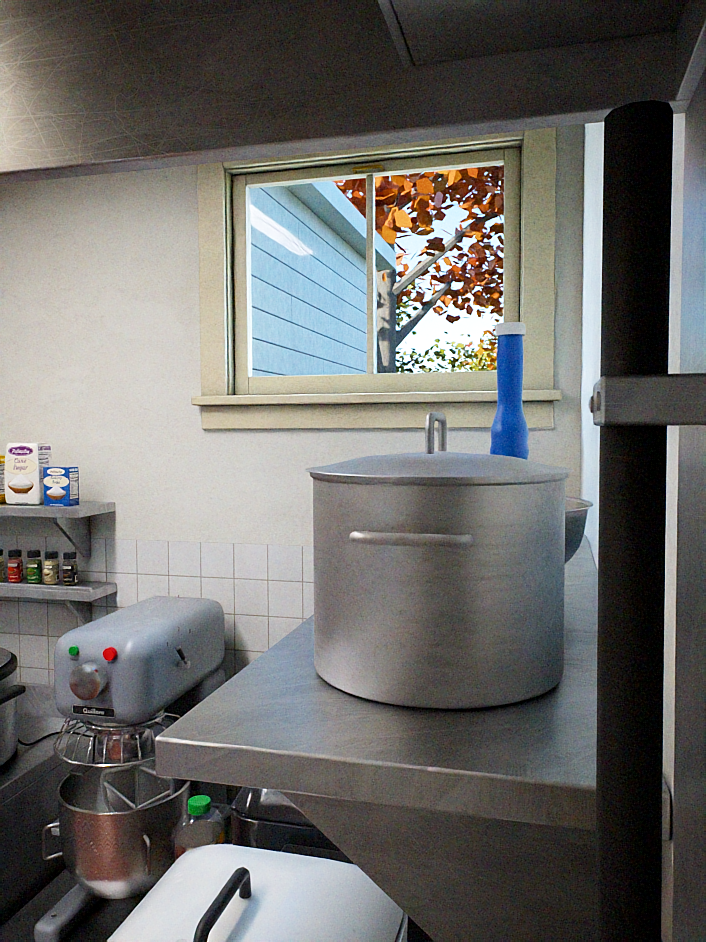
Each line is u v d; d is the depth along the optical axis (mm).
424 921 617
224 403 2273
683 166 458
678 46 393
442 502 609
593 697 648
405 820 617
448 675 615
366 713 614
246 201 2304
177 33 472
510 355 1387
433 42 408
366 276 2224
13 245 2485
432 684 617
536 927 594
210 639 2161
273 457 2289
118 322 2401
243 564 2331
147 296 2370
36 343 2482
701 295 366
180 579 2389
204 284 2299
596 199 1388
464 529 610
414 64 435
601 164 1254
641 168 308
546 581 646
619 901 325
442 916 613
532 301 2054
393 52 438
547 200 2032
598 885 336
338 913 1018
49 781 2193
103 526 2451
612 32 400
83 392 2446
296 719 602
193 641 2058
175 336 2352
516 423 1374
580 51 412
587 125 1811
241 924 971
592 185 1539
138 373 2392
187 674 2026
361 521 635
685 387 292
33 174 511
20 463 2326
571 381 2056
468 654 615
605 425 301
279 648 796
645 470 313
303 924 979
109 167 497
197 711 620
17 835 2065
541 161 2031
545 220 2035
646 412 296
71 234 2428
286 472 2280
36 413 2495
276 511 2295
